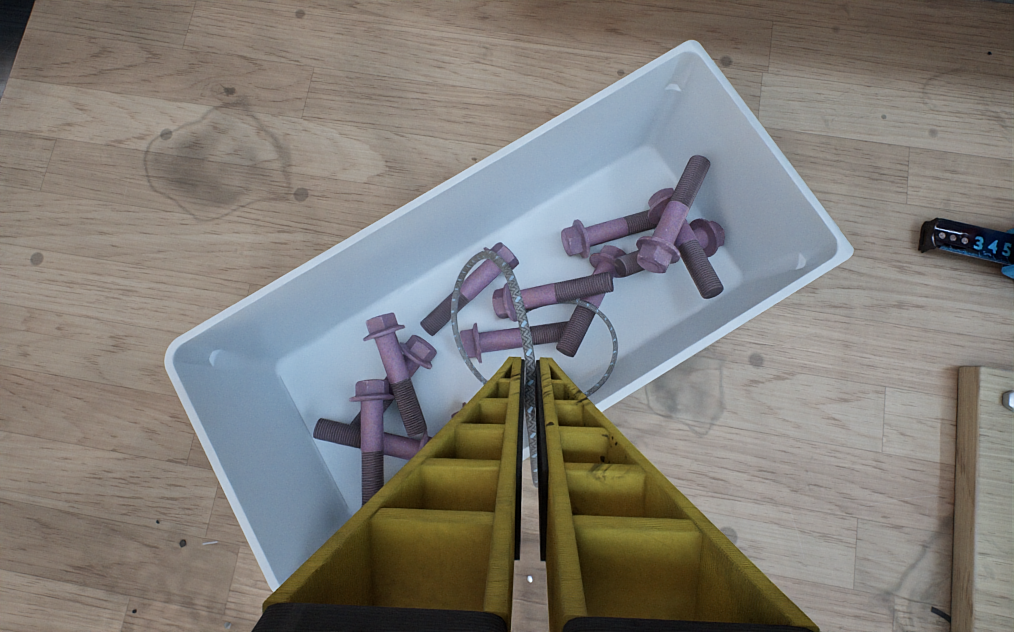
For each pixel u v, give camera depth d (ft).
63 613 1.123
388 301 1.194
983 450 1.053
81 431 1.186
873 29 1.275
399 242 0.990
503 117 1.273
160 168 1.284
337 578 0.199
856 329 1.160
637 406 1.150
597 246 1.197
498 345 1.106
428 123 1.278
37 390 1.205
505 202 1.093
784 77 1.263
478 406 0.370
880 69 1.257
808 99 1.252
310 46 1.324
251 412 1.002
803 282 0.861
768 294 0.885
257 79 1.314
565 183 1.179
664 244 0.978
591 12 1.311
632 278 1.182
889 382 1.139
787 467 1.118
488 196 1.024
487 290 1.190
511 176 1.002
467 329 1.177
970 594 1.021
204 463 1.164
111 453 1.175
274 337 1.060
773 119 1.247
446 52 1.307
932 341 1.149
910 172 1.213
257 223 1.252
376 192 1.254
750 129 0.918
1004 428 1.059
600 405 0.841
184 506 1.151
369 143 1.275
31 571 1.140
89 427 1.187
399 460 1.136
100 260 1.251
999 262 1.130
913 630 1.058
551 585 0.226
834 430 1.127
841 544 1.089
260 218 1.254
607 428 0.325
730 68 1.272
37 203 1.281
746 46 1.280
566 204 1.216
